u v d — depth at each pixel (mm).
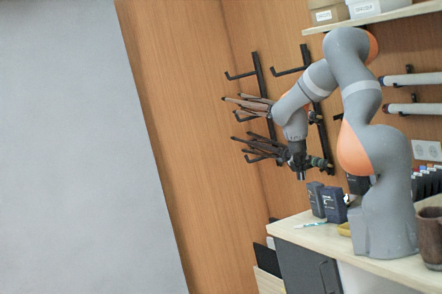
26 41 3735
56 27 3788
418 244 2298
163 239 4088
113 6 3895
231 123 4515
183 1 4344
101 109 3904
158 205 4063
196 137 4431
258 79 4189
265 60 4100
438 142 2913
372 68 3187
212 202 4500
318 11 3060
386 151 2417
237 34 4341
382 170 2458
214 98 4461
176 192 4404
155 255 4076
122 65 3933
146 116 4300
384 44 3063
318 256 2852
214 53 4441
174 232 4416
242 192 4575
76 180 3877
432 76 2715
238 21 4279
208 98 4445
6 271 3771
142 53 4267
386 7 2717
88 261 3931
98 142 3910
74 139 3859
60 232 3863
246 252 4613
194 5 4372
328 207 2983
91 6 3850
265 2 3910
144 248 4048
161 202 4069
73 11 3816
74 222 3888
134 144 3987
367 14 2780
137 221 4022
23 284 3809
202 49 4410
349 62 2554
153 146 4329
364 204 2516
